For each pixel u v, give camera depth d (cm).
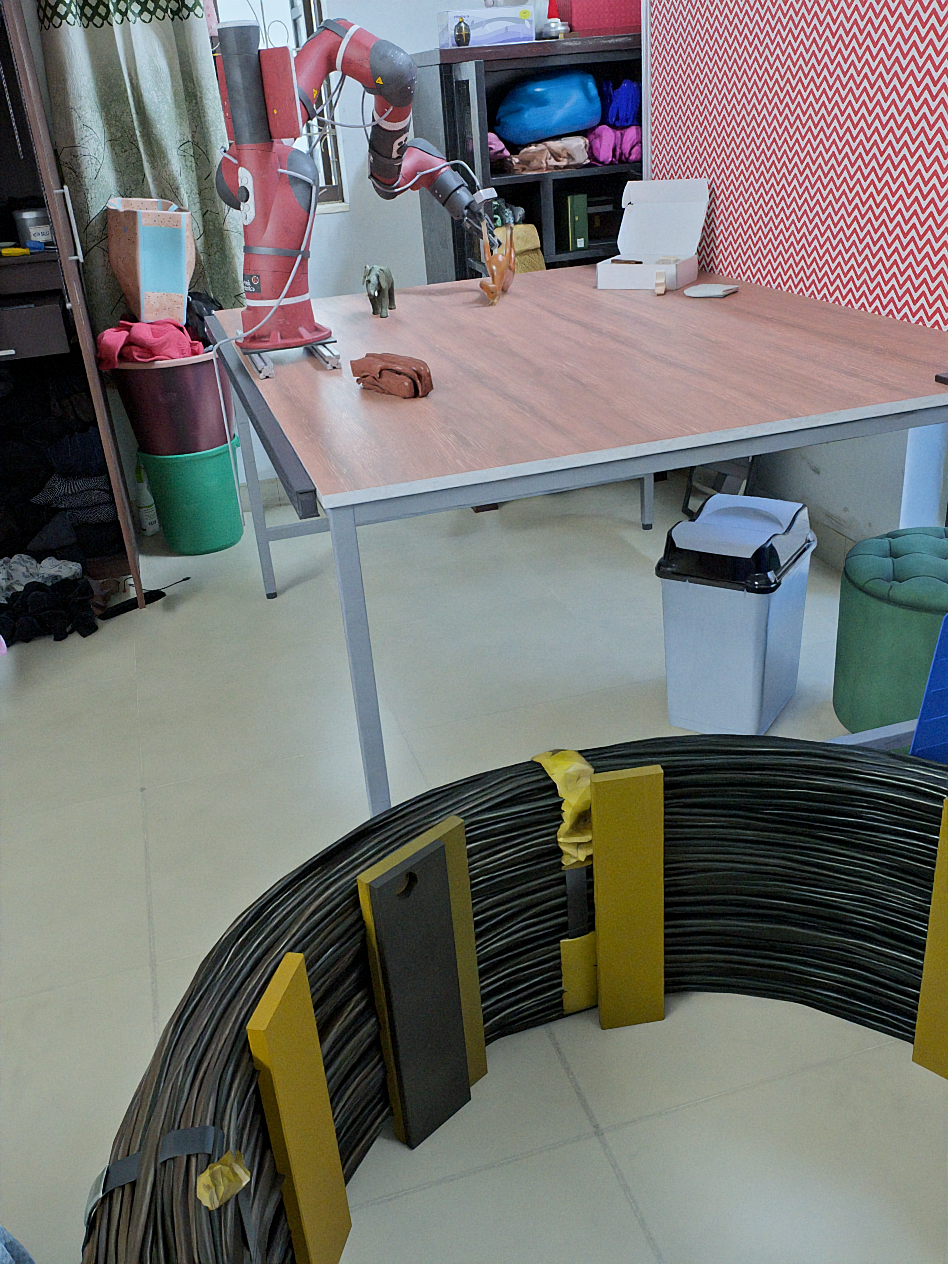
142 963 201.4
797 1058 171.2
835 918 170.1
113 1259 103.8
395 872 143.8
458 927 158.1
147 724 280.1
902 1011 172.0
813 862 165.1
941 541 239.2
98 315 372.0
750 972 176.8
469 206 300.7
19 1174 163.1
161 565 378.0
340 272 397.1
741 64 273.0
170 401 355.3
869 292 242.2
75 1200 158.5
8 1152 166.7
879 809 159.1
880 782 158.8
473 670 292.9
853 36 231.5
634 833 163.5
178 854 230.1
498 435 179.9
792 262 268.0
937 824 154.3
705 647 245.5
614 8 357.3
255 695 289.6
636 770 160.7
